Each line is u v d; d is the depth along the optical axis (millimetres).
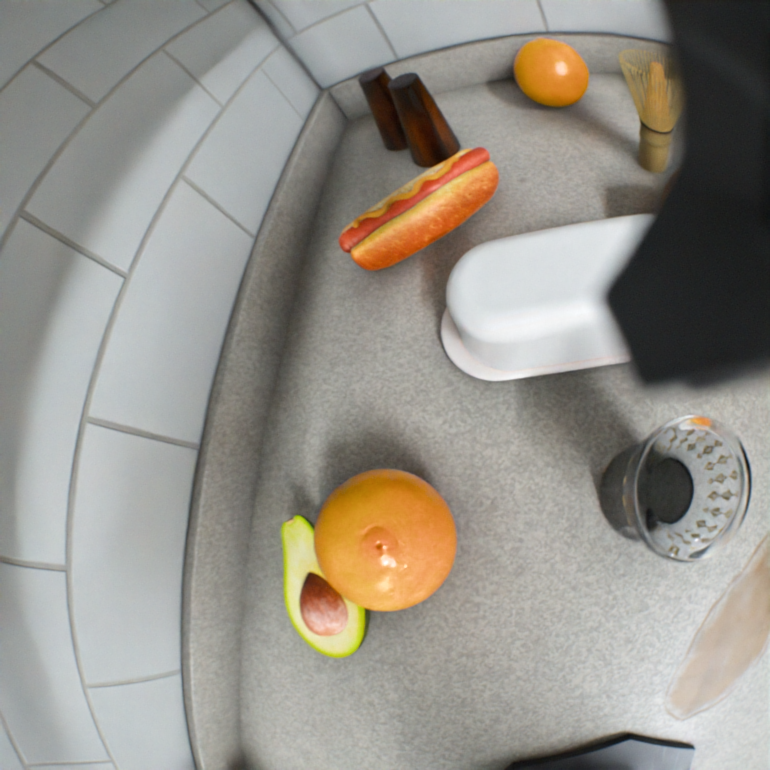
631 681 133
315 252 354
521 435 216
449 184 246
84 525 160
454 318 200
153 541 207
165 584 210
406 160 342
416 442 246
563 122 271
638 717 117
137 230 196
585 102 266
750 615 103
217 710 210
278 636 244
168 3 134
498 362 214
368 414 269
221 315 275
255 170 296
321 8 252
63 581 136
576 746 127
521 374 216
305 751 197
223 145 255
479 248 196
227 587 253
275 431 305
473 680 177
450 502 223
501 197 275
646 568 157
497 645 180
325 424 283
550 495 197
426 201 251
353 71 351
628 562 163
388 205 260
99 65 116
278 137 319
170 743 158
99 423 179
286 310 335
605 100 256
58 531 142
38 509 132
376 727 188
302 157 344
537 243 180
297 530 229
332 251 343
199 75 209
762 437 138
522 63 235
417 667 195
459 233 282
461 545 211
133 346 202
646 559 159
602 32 211
